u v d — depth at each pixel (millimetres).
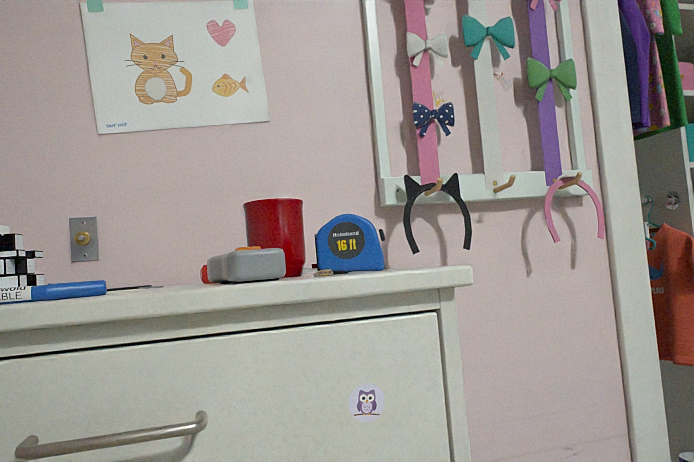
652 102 1594
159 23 913
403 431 505
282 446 475
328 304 496
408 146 1017
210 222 911
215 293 453
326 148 975
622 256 1104
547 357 1059
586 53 1139
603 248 1114
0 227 704
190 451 455
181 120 911
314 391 486
